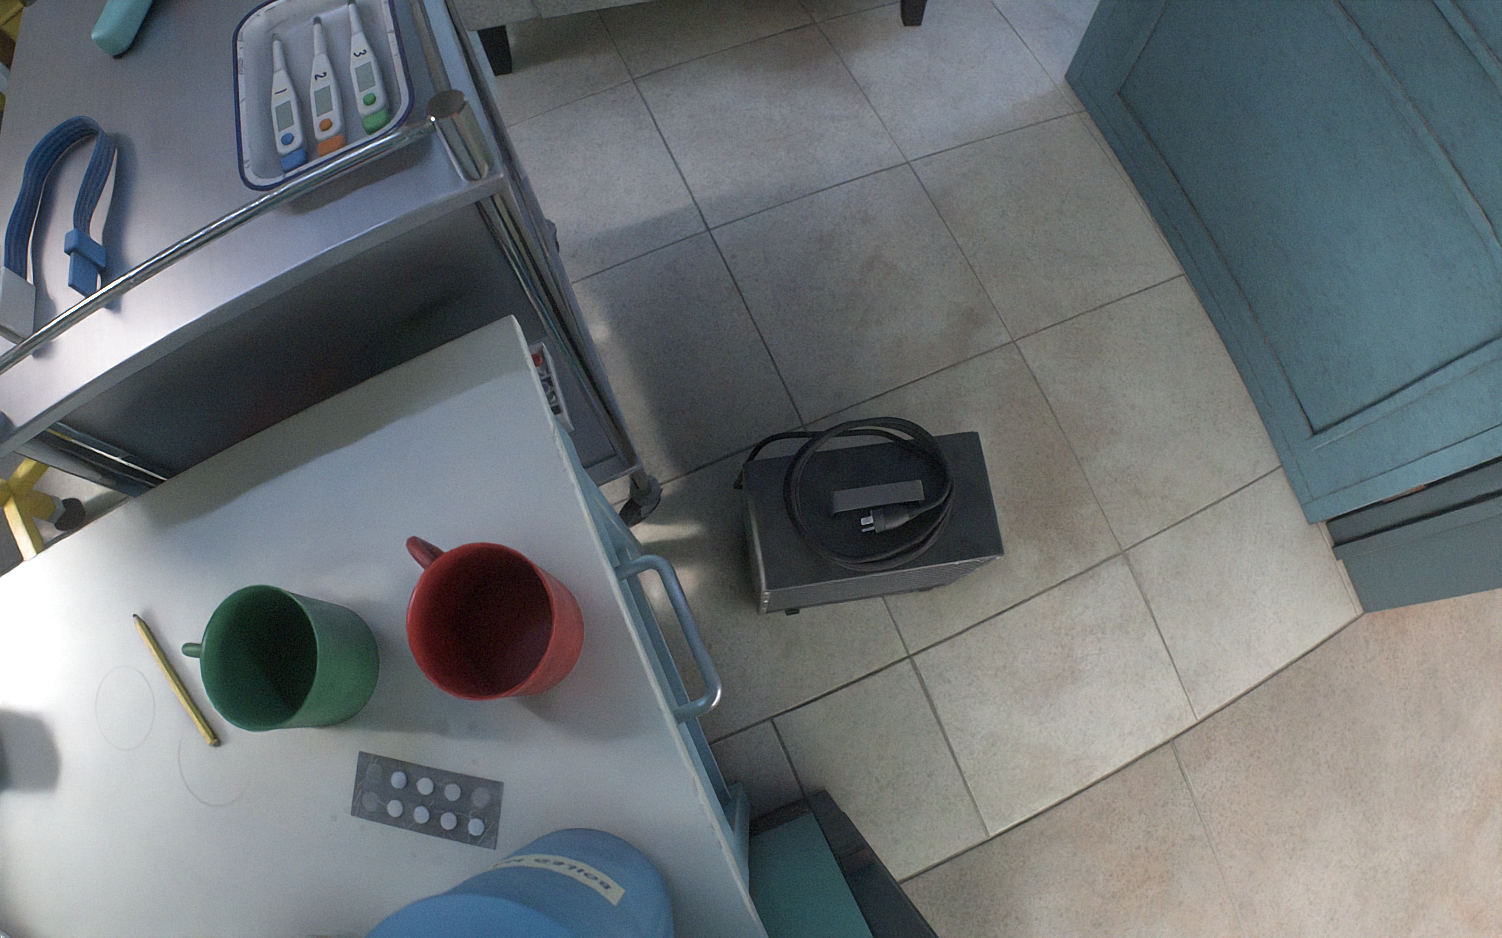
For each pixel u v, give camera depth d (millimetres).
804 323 1326
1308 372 1117
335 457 508
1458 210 731
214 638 407
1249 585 1216
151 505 502
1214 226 1212
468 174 411
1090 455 1270
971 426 1283
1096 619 1209
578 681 474
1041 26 1487
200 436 552
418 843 451
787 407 1292
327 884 444
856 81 1447
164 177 428
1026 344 1315
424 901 264
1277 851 1114
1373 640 1189
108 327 404
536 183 1398
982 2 1502
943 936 1103
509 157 1057
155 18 468
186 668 475
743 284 1343
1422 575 1033
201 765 460
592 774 461
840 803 1153
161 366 456
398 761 462
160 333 401
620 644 479
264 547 494
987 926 1105
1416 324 867
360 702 459
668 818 455
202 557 493
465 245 503
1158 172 1298
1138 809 1139
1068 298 1335
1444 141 709
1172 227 1322
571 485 501
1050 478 1262
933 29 1480
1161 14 1099
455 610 462
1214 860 1115
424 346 595
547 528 495
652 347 1319
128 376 410
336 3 451
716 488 1263
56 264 417
